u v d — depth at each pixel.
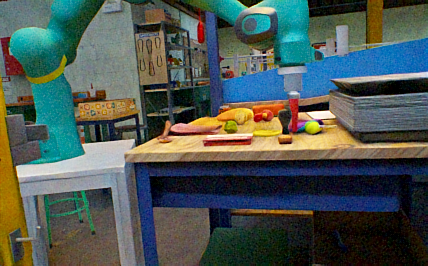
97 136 3.257
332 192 0.758
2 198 0.497
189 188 0.841
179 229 2.417
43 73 1.007
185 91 6.325
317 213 1.271
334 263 1.065
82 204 3.105
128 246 0.953
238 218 2.528
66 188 0.911
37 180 0.897
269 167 0.748
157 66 5.009
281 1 0.835
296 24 0.831
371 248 1.137
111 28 5.059
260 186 0.796
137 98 5.145
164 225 2.505
